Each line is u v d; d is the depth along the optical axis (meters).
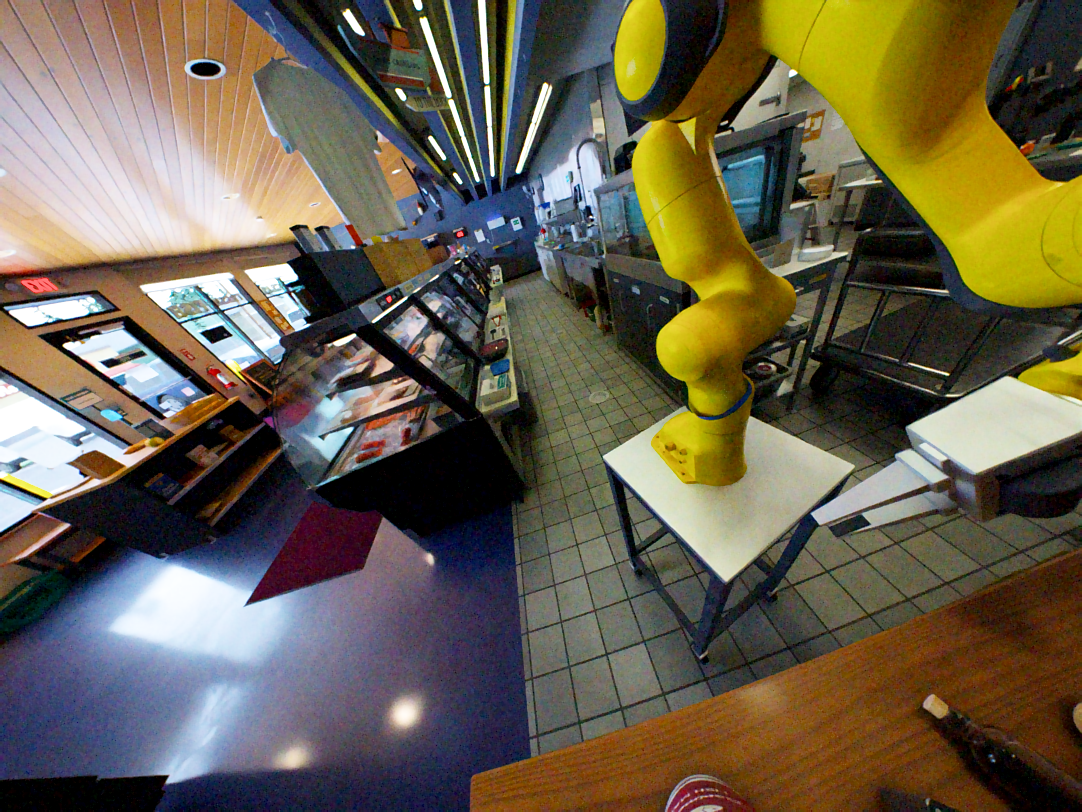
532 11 1.389
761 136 1.042
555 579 1.256
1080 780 0.180
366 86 1.741
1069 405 0.144
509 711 0.930
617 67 0.263
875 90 0.189
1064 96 1.437
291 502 2.382
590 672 0.958
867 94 0.194
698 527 0.511
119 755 1.122
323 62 1.233
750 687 0.270
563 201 4.112
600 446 1.855
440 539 1.616
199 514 2.261
